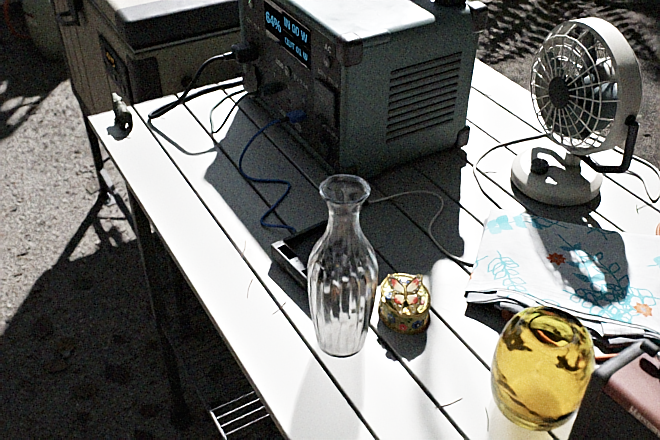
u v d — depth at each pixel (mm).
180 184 979
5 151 2324
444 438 674
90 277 1876
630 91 827
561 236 875
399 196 962
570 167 970
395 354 755
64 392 1593
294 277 827
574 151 925
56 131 2412
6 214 2075
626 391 576
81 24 1547
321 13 894
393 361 745
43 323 1746
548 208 944
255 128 1090
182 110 1130
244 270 848
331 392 713
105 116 1113
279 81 1041
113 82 1447
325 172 1004
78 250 1957
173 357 1436
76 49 1700
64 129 2428
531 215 907
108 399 1580
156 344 1697
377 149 955
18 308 1789
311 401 705
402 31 870
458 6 913
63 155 2309
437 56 917
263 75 1086
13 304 1799
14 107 2537
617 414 582
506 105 1149
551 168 967
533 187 946
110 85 1484
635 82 827
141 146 1050
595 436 614
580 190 936
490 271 831
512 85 1199
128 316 1771
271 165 1015
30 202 2119
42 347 1692
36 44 2797
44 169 2248
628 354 602
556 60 917
